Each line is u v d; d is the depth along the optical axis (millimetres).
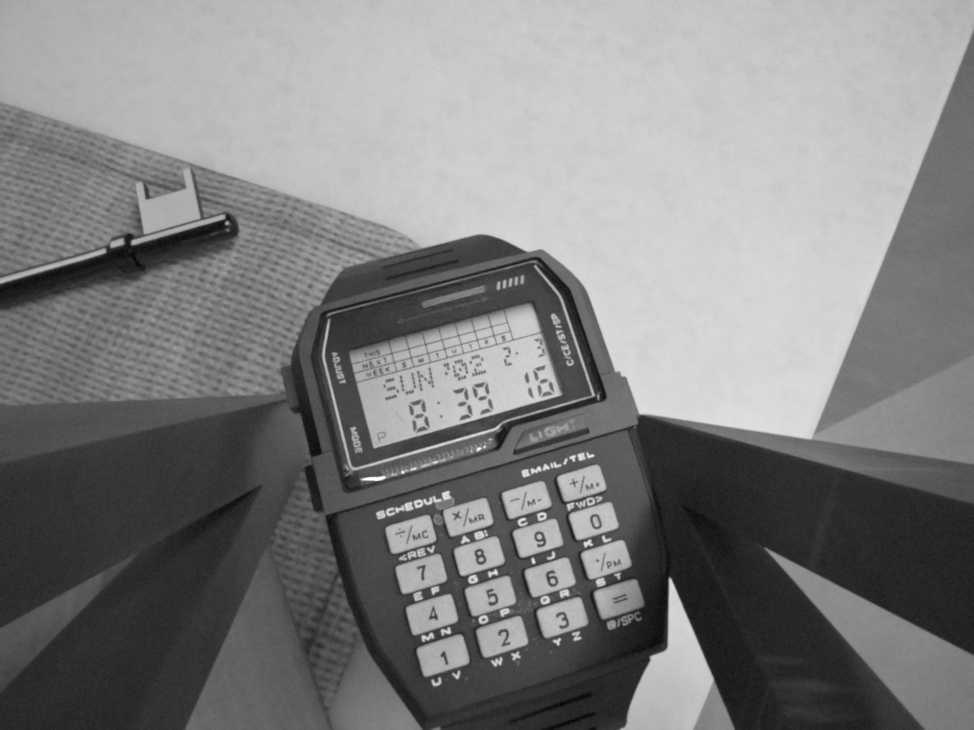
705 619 82
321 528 147
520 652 80
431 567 80
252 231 167
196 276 163
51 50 183
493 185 175
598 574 81
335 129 178
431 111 181
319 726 133
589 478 84
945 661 999
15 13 186
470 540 82
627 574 82
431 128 179
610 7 193
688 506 87
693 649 144
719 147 181
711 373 162
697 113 184
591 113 182
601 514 83
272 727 132
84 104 178
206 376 156
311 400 84
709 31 192
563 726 87
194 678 71
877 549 55
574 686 84
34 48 183
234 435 75
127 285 161
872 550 56
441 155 177
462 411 87
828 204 177
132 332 158
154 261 159
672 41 190
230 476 75
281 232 167
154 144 175
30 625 130
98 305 160
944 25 196
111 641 66
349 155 176
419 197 173
